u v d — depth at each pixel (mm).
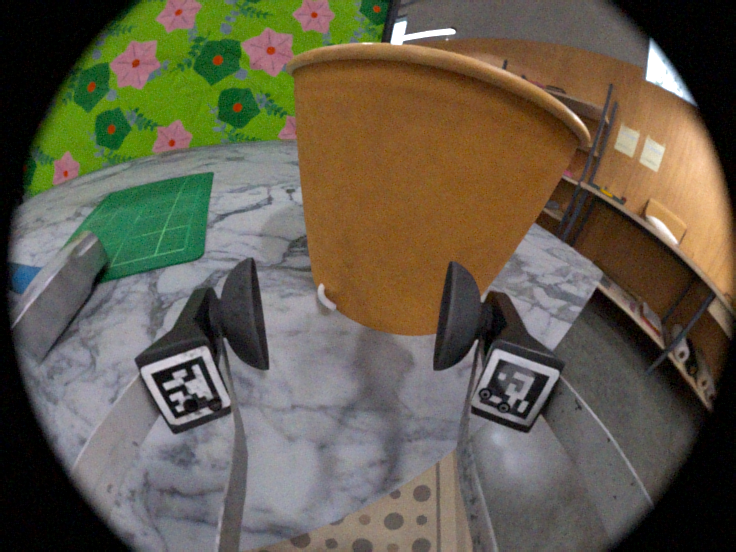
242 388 103
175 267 160
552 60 1543
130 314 114
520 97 55
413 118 68
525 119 60
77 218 186
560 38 1315
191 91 458
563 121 58
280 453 83
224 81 495
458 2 2039
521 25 1588
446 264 107
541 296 216
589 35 1016
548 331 174
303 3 427
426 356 141
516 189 81
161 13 228
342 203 103
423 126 69
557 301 214
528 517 465
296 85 91
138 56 280
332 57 62
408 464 88
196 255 173
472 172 76
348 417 104
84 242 102
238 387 103
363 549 405
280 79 580
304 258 199
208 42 385
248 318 61
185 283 149
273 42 485
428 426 105
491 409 53
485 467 648
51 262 75
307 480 76
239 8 353
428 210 89
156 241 177
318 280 161
